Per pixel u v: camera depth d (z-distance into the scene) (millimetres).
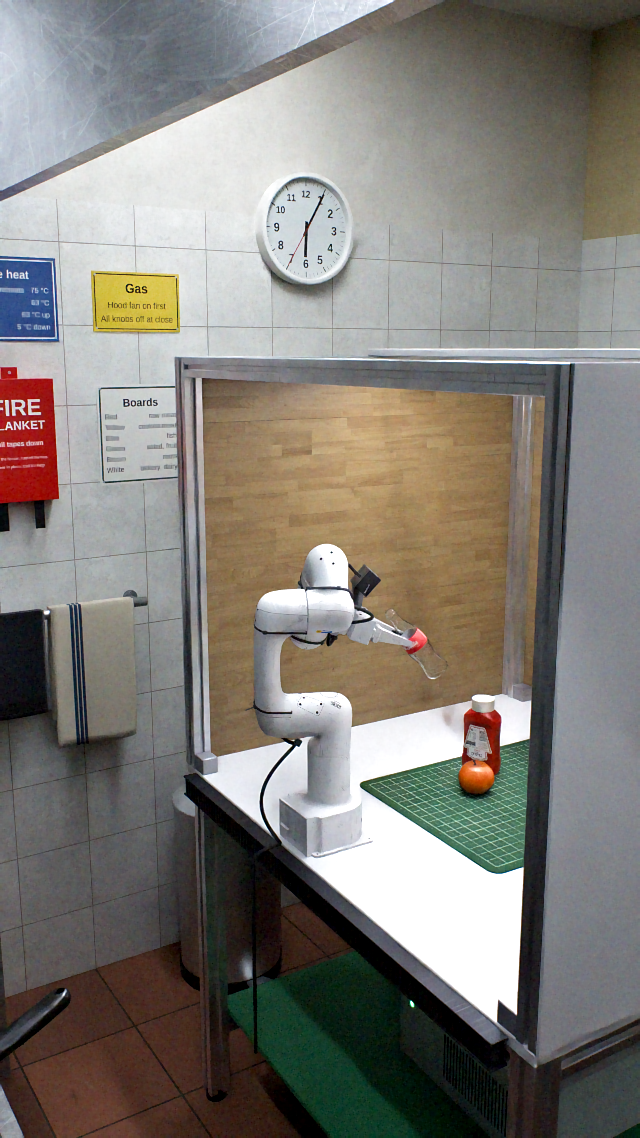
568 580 1189
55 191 2481
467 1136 1983
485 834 1924
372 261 2994
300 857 1843
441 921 1636
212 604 2224
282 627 1774
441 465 2479
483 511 2573
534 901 1304
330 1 779
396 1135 1986
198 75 975
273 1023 2318
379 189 2964
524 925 1313
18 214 2443
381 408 2359
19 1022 1200
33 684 2581
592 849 1297
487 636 2656
